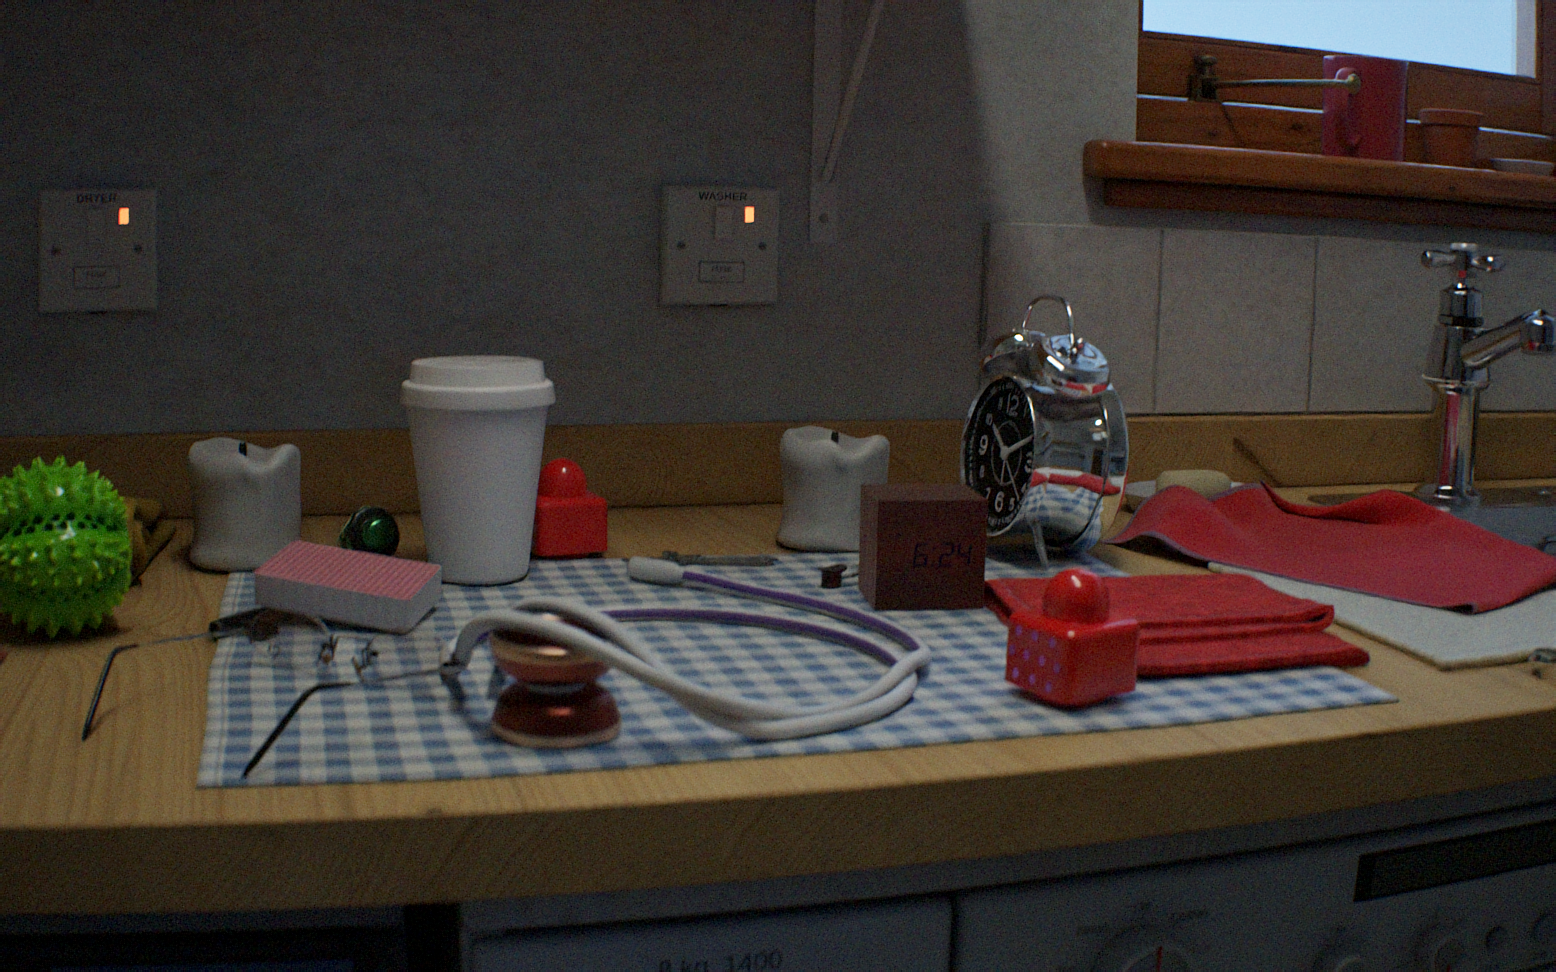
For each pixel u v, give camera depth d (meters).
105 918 0.641
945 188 1.299
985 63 1.293
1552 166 1.582
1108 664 0.773
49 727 0.687
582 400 1.243
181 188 1.134
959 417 1.331
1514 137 1.653
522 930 0.694
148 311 1.140
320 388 1.185
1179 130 1.537
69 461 1.119
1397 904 0.817
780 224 1.266
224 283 1.153
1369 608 0.962
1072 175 1.328
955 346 1.321
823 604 0.939
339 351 1.185
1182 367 1.373
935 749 0.717
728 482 1.263
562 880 0.641
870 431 1.289
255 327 1.165
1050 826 0.700
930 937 0.738
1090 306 1.341
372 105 1.165
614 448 1.234
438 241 1.194
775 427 1.267
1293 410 1.412
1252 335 1.389
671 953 0.703
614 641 0.703
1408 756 0.752
